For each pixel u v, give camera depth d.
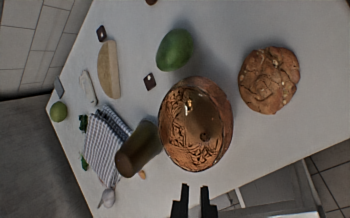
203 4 0.370
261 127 0.356
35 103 0.874
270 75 0.309
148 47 0.460
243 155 0.385
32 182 0.739
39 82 0.884
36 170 0.766
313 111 0.308
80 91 0.649
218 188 0.431
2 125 0.746
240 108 0.370
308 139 0.319
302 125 0.320
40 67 0.812
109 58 0.500
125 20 0.483
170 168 0.497
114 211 0.679
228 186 0.416
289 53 0.298
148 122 0.475
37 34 0.675
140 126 0.469
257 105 0.330
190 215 0.511
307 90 0.307
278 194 0.934
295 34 0.301
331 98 0.293
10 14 0.565
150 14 0.439
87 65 0.601
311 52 0.295
